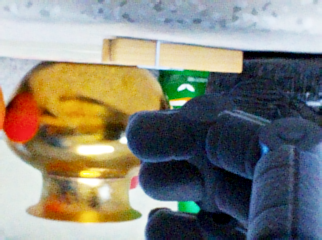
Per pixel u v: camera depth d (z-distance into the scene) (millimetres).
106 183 624
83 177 612
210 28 236
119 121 587
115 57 308
